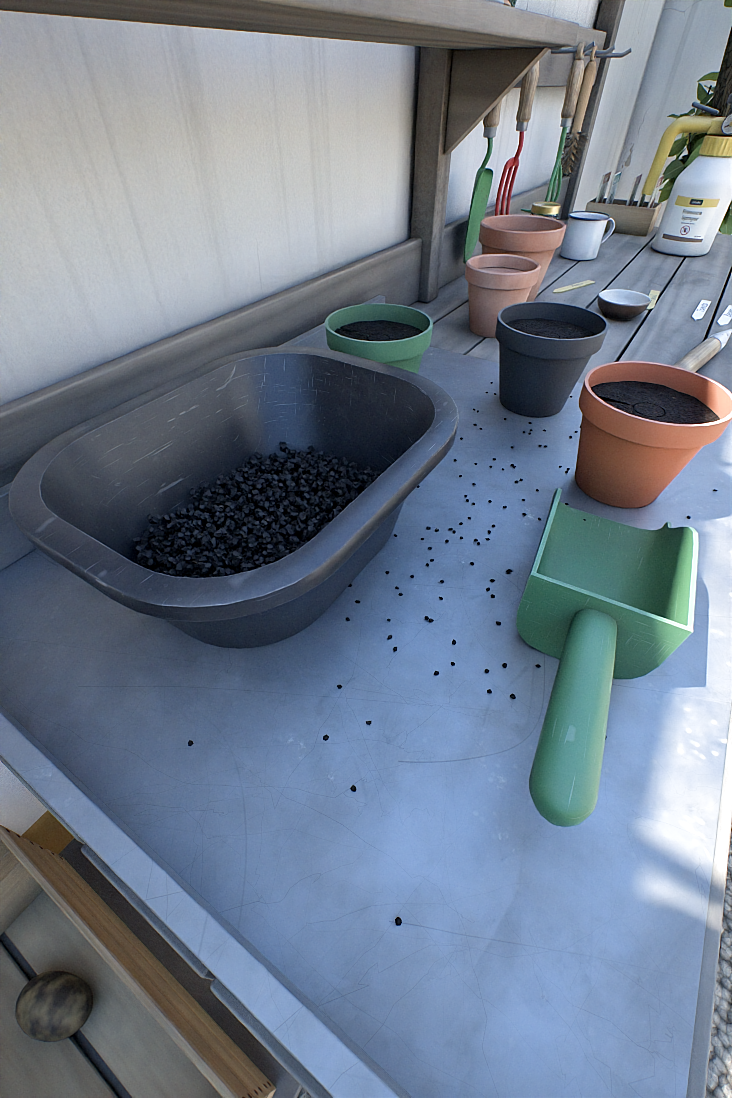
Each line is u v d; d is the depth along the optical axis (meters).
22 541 0.398
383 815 0.261
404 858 0.246
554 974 0.214
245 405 0.443
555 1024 0.203
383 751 0.286
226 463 0.444
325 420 0.460
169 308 0.501
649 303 0.776
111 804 0.265
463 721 0.299
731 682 0.318
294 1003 0.166
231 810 0.263
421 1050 0.198
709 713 0.302
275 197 0.559
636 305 0.767
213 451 0.429
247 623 0.294
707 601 0.367
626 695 0.311
